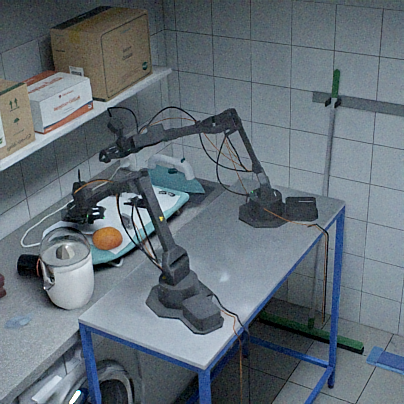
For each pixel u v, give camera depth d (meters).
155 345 2.177
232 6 3.295
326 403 3.269
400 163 3.225
